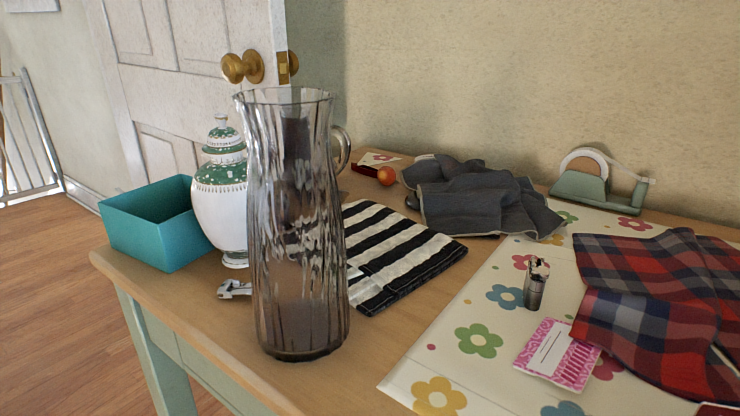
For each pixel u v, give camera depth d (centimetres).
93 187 218.4
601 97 59.6
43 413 111.0
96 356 129.7
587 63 59.1
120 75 110.1
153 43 92.4
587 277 41.6
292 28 91.7
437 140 78.9
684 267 41.5
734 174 53.4
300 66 94.3
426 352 32.5
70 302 154.3
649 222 53.6
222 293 38.1
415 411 27.6
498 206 52.2
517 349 32.8
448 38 70.5
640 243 48.0
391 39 77.4
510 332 34.6
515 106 67.6
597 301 35.9
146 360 51.9
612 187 62.8
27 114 247.2
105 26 105.6
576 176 58.0
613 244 47.7
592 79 59.5
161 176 116.3
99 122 181.2
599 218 54.7
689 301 36.6
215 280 41.4
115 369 125.0
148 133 113.0
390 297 38.3
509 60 65.6
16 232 204.5
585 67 59.5
